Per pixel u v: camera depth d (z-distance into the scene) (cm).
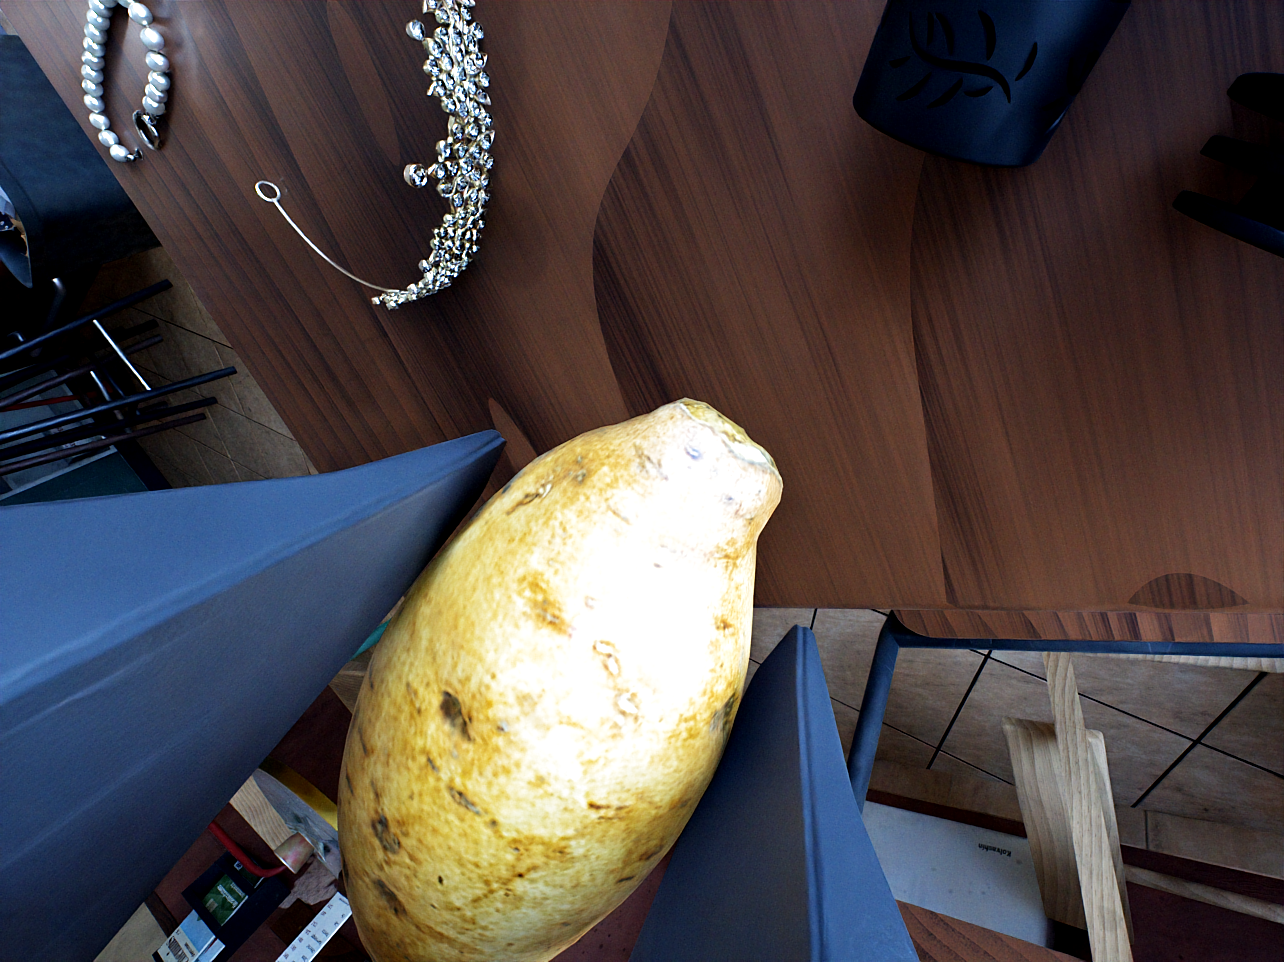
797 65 12.4
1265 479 11.8
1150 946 90.9
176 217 28.4
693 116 14.0
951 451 14.8
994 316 12.8
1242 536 12.5
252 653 5.8
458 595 7.5
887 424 15.3
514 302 19.9
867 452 16.0
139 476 310.7
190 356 222.7
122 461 301.0
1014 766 75.2
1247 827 98.3
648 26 13.5
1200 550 13.0
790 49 12.3
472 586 7.4
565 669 6.6
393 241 21.4
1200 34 9.4
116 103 26.2
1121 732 101.6
